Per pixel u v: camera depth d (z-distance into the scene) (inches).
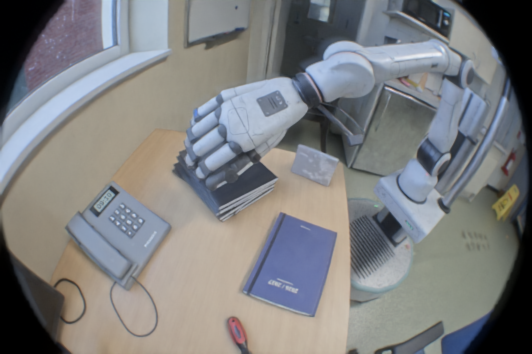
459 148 22.85
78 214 12.83
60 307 6.79
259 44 70.07
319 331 12.77
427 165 22.87
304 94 12.25
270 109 12.25
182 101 36.40
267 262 16.14
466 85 12.55
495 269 39.83
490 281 36.53
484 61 34.02
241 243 17.99
